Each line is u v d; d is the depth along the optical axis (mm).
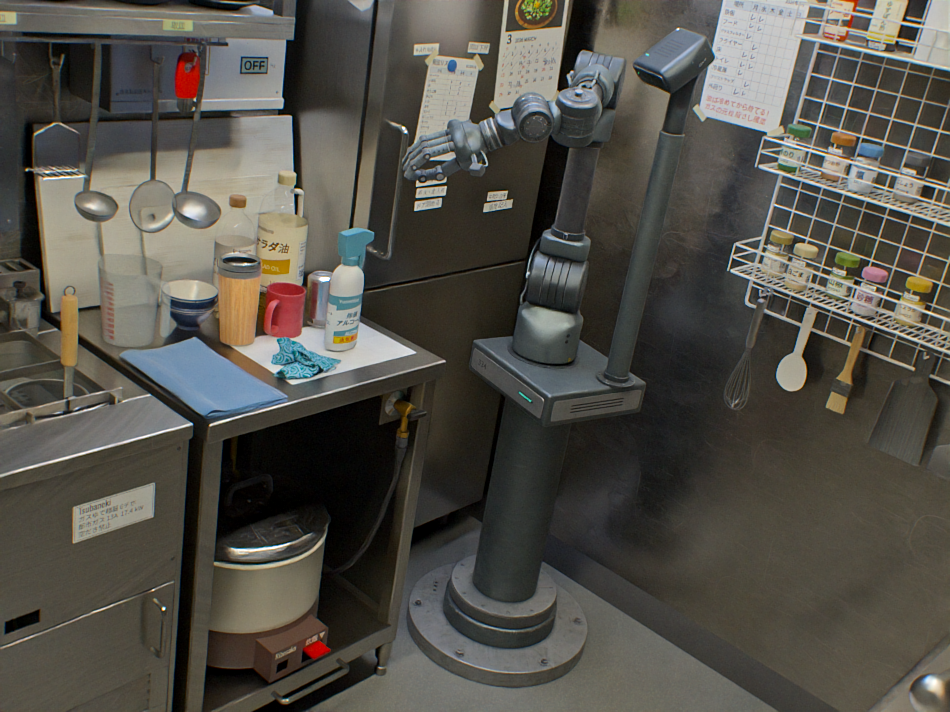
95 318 2276
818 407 2570
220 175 2482
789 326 2579
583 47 2811
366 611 2654
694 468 2838
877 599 2569
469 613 2792
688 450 2839
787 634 2751
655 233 2363
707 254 2687
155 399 1993
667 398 2851
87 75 2136
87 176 1918
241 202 2284
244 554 2254
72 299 1823
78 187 2241
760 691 2840
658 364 2848
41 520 1793
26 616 1991
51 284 2242
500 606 2791
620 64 2322
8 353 2129
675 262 2753
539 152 2872
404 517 2501
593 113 2107
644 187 2770
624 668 2871
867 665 2621
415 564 3150
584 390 2450
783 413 2634
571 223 2467
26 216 2230
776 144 2511
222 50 2237
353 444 2633
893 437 2417
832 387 2478
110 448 1822
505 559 2762
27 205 2222
